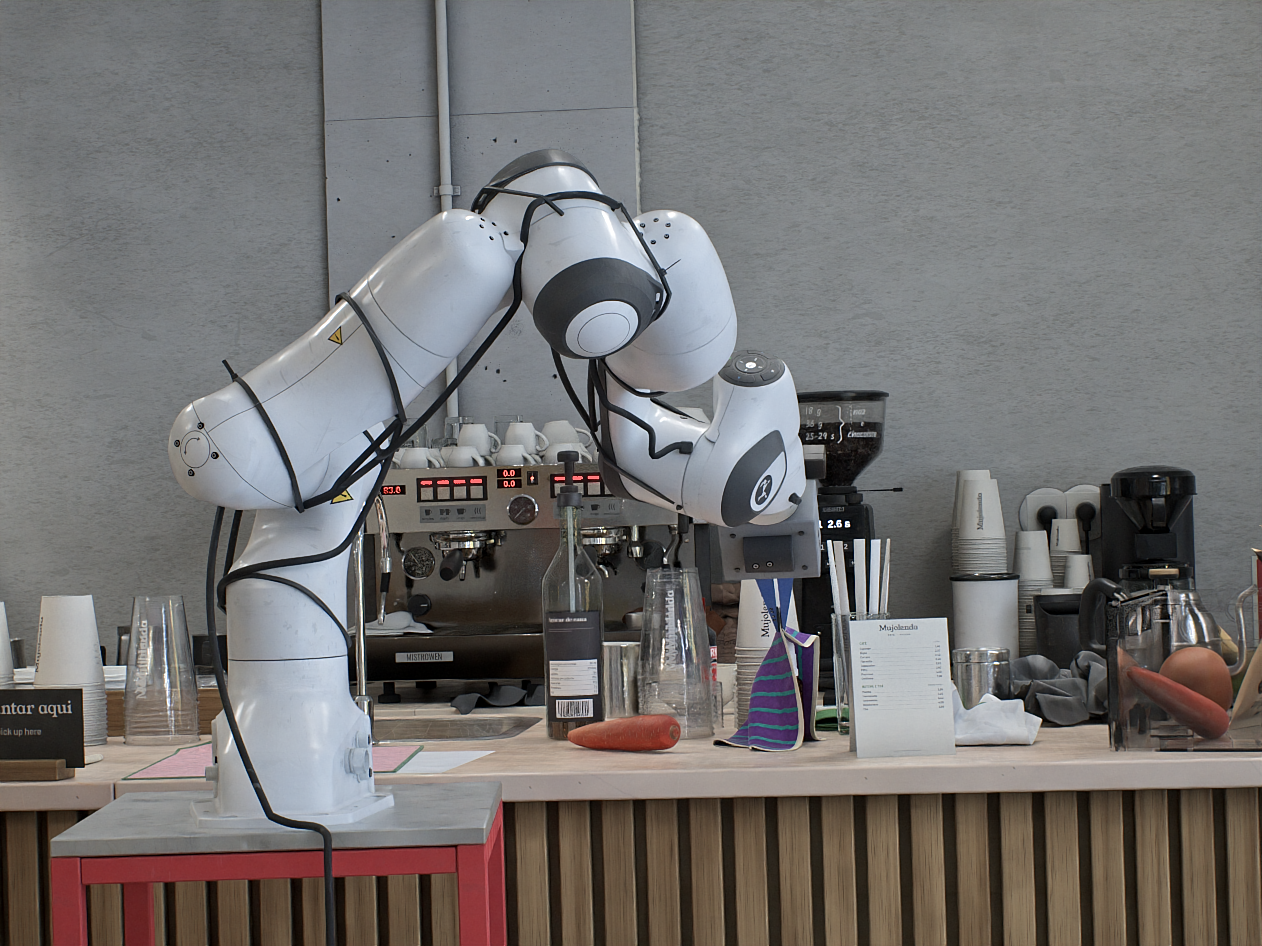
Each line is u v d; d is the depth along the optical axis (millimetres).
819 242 5401
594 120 5434
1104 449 5342
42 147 5563
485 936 2379
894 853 2877
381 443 2522
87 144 5553
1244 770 2807
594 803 2932
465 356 5456
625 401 2729
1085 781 2823
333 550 2530
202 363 5526
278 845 2378
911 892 2897
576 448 4908
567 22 5441
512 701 4671
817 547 2948
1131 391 5338
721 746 3103
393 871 2380
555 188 2481
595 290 2411
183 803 2634
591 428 2803
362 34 5483
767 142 5413
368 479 2601
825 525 5112
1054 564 5227
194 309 5528
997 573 5044
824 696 4604
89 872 2378
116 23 5549
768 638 3223
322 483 2549
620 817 2907
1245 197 5318
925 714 2947
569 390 2753
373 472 2612
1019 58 5364
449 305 2433
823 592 5171
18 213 5567
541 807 2915
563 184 2486
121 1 5548
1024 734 3008
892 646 2965
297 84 5510
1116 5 5346
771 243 5411
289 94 5511
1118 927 2853
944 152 5378
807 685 3144
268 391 2475
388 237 5474
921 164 5382
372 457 2604
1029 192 5360
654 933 2902
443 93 5439
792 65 5409
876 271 5390
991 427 5365
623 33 5430
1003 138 5366
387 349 2453
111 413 5544
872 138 5392
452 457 4839
